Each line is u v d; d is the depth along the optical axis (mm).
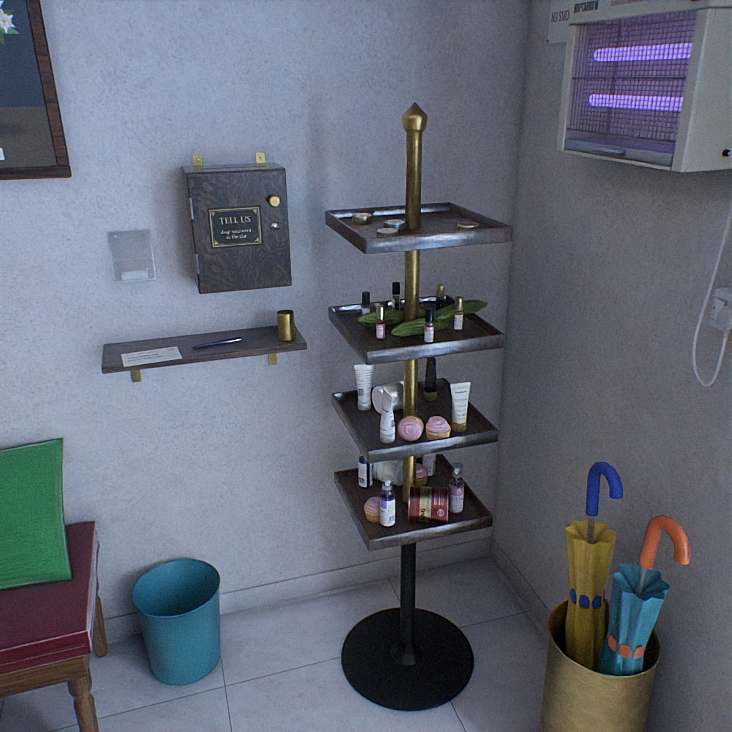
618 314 1688
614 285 1689
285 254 1802
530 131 1966
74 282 1811
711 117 1243
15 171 1664
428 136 1947
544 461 2116
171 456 2067
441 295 1786
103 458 2007
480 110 1964
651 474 1645
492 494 2485
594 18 1449
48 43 1611
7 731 1932
